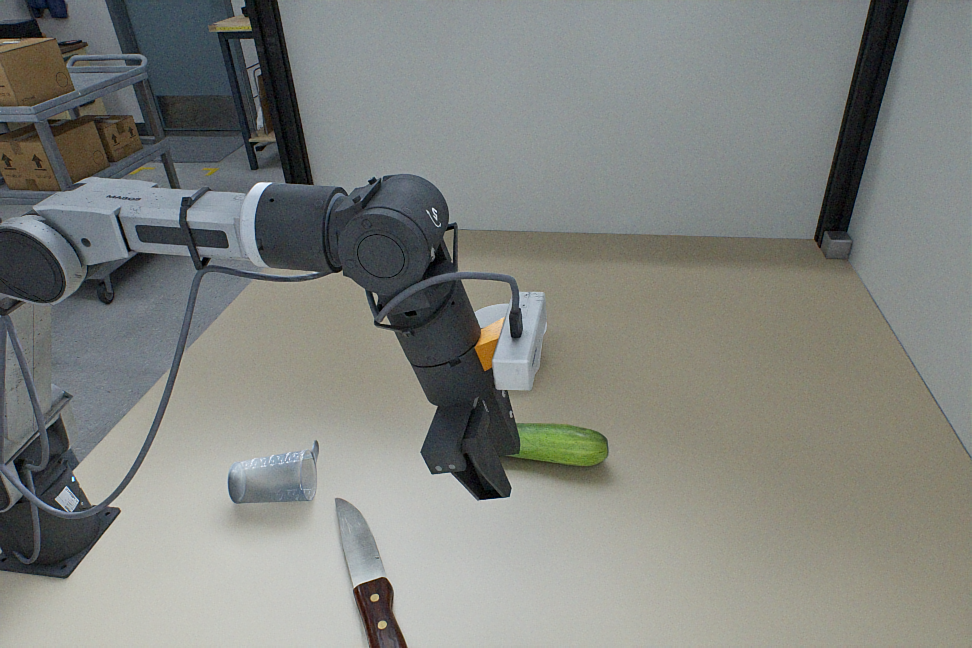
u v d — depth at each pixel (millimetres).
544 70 1143
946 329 818
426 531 700
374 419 855
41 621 631
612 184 1232
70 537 680
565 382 901
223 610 632
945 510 691
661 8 1063
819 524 683
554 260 1202
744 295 1069
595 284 1122
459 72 1168
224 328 1059
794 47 1061
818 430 800
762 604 611
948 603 603
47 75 2696
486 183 1272
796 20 1041
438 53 1157
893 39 999
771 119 1125
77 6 4821
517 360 430
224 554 687
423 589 641
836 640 579
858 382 872
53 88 2729
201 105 5190
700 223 1245
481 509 721
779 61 1076
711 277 1123
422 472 772
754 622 596
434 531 699
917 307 896
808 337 963
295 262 440
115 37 4900
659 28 1079
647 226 1265
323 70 1206
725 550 662
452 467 451
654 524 693
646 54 1103
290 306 1108
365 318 1065
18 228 439
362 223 409
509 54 1138
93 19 4854
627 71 1122
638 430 815
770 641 581
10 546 683
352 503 737
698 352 945
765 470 750
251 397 906
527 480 754
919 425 799
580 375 913
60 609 641
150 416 882
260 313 1093
